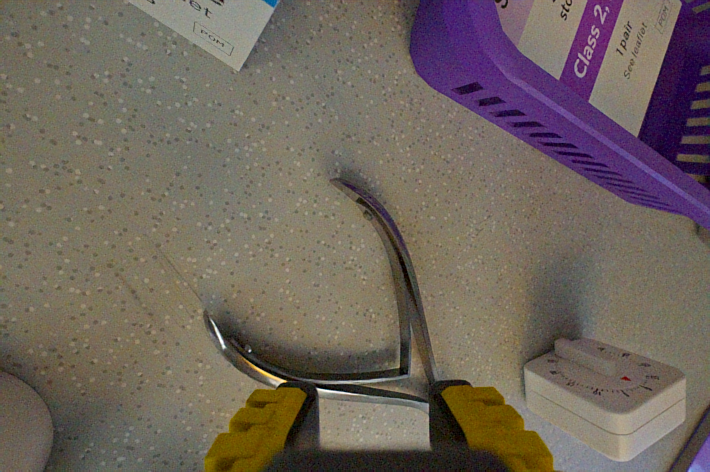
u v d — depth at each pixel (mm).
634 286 300
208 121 159
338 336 194
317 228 184
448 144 211
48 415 143
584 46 204
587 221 268
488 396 110
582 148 164
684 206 193
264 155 170
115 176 147
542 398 238
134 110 147
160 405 162
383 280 202
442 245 216
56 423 147
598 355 233
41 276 140
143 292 155
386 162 196
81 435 151
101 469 155
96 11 139
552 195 250
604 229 277
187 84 154
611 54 214
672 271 321
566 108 140
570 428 223
